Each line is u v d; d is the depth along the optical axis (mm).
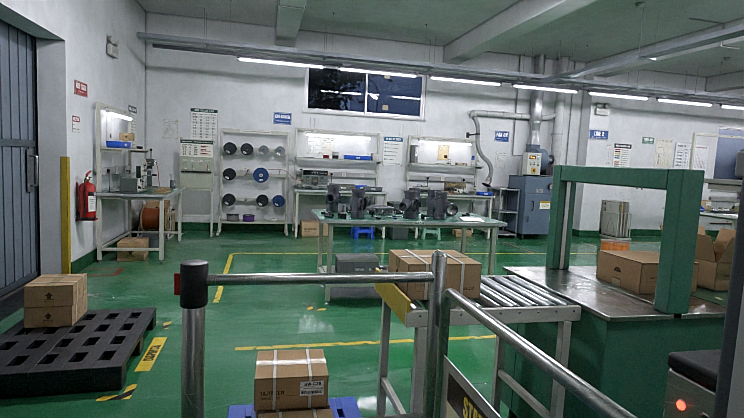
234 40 7454
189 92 7376
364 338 3373
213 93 7462
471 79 7294
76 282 3004
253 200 7666
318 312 3889
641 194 9645
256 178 7499
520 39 7611
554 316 1739
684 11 5935
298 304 4073
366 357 3049
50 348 2632
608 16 6272
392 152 8271
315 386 1885
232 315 3713
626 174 1896
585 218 9065
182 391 1230
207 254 5880
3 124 3822
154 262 5325
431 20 6839
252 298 4177
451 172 8584
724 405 369
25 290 2865
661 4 5732
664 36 7048
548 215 8411
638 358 1704
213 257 5729
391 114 8234
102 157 5396
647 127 9507
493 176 8796
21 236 4177
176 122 7374
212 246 6396
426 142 8262
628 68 8010
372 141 8167
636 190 9605
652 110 9493
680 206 1653
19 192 4122
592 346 1726
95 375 2437
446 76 7191
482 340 3448
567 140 9095
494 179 8807
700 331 1761
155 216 6597
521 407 2177
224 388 2555
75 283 2988
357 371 2841
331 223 4030
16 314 3499
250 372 2758
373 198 8280
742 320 357
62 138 4393
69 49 4411
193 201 7562
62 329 2911
